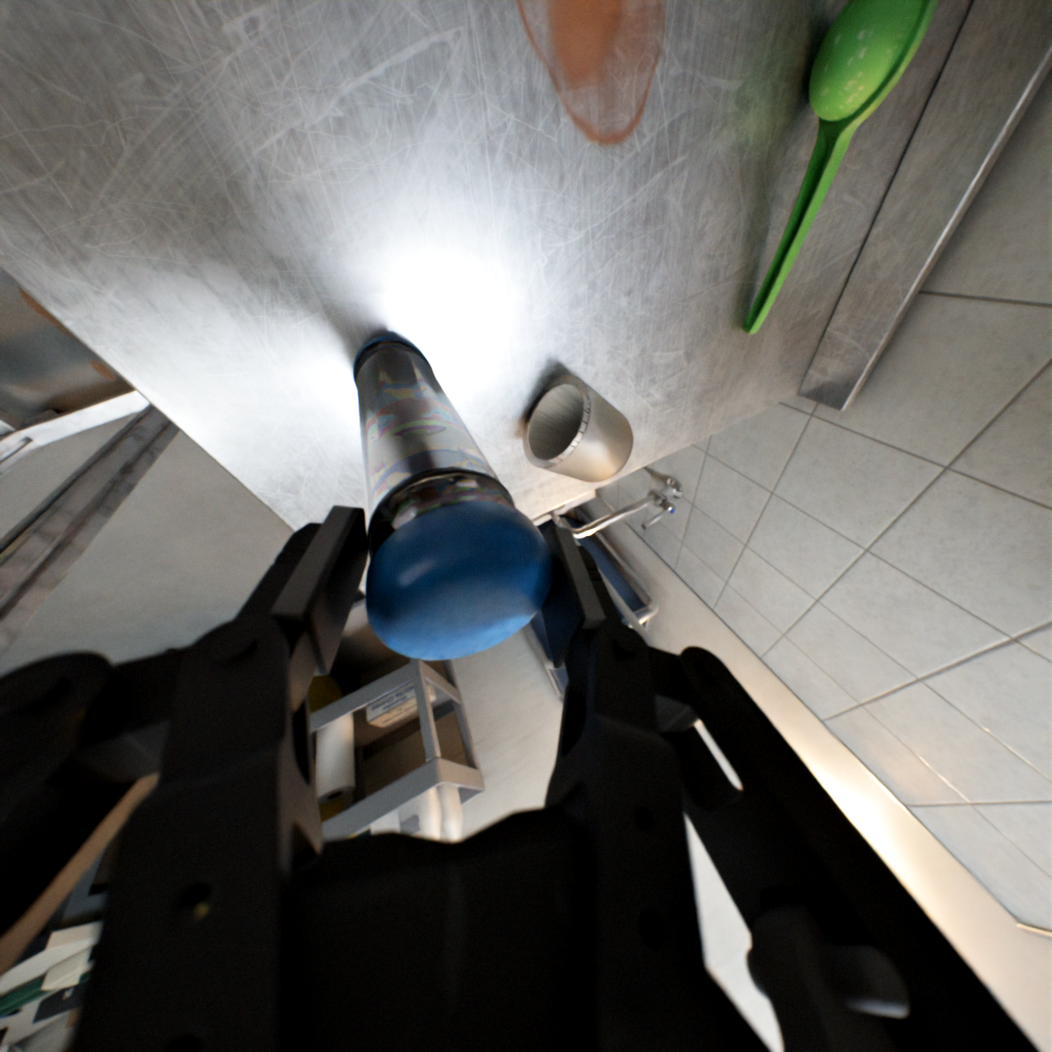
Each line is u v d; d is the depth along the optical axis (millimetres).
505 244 199
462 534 69
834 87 191
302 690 61
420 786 884
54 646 1073
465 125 162
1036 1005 524
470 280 203
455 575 69
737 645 858
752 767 54
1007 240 262
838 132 209
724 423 405
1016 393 289
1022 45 213
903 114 252
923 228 280
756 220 256
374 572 72
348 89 141
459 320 214
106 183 131
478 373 240
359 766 1301
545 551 83
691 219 235
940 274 299
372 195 163
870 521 439
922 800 546
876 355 344
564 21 154
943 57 238
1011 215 256
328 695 1388
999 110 229
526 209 192
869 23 172
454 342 221
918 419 353
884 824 655
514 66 156
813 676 650
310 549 69
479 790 1200
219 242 152
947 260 292
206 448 200
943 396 330
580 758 54
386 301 192
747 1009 842
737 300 297
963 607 387
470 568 70
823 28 197
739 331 321
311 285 174
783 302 321
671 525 889
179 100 127
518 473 317
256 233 155
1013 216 255
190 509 987
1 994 756
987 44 223
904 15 167
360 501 265
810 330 364
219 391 186
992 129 234
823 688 640
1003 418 301
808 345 378
